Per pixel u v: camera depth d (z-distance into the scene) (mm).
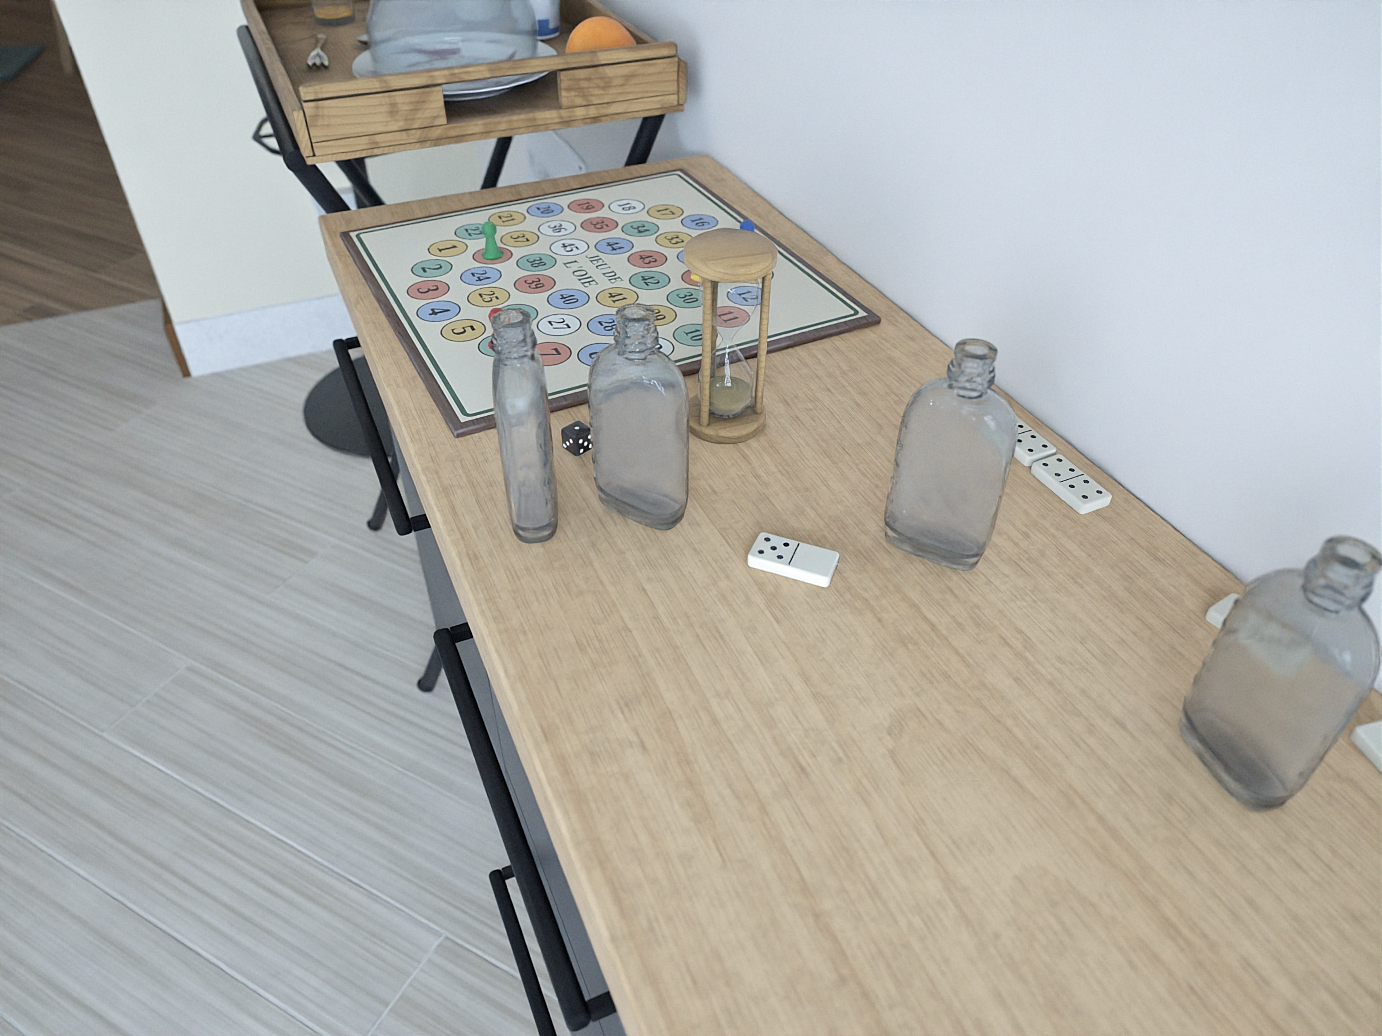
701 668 503
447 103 990
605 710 482
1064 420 657
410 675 1473
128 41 1708
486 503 601
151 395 2033
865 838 430
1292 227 477
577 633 521
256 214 1961
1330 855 426
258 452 1888
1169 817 439
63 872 1228
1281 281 489
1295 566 524
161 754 1362
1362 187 442
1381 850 428
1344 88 438
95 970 1136
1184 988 382
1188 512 581
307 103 850
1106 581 554
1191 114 511
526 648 512
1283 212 479
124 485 1809
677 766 458
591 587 547
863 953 392
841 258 859
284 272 2050
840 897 409
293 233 2011
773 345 734
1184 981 384
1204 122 505
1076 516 596
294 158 909
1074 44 568
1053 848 427
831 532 584
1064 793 448
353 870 1233
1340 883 416
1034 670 504
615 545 573
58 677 1464
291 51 1120
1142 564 565
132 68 1733
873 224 801
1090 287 605
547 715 480
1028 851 426
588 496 607
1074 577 556
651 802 443
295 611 1572
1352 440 477
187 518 1740
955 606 538
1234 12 475
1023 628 526
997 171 653
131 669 1477
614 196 939
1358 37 427
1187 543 579
